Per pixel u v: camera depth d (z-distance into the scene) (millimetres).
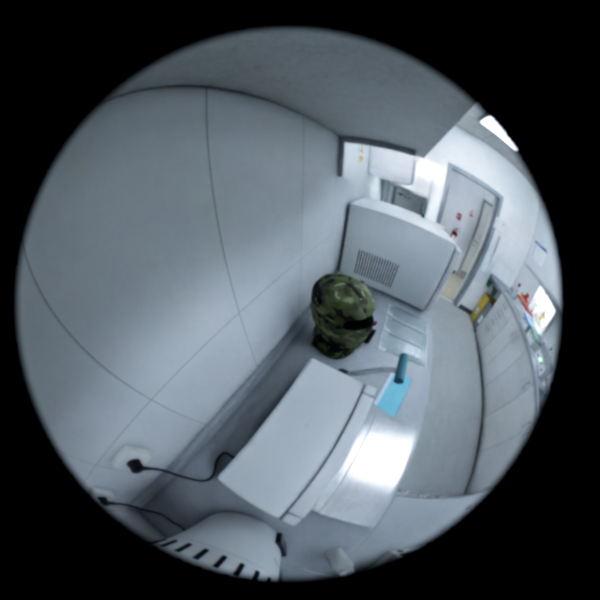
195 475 270
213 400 365
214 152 148
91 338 96
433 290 631
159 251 157
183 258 192
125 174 76
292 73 64
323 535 136
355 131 280
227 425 413
